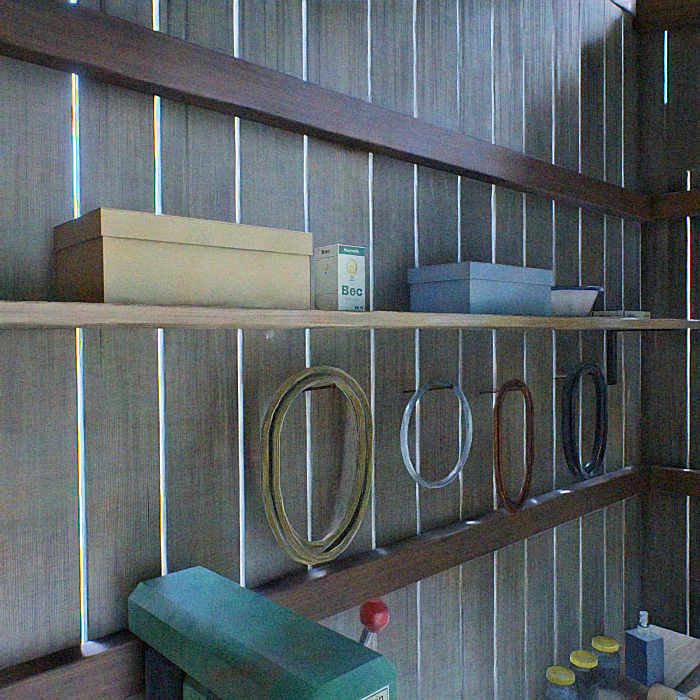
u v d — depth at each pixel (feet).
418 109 4.744
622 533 7.080
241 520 3.773
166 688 2.823
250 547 3.774
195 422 3.524
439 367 4.929
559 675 5.304
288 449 3.958
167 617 2.723
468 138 4.879
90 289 2.524
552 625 6.087
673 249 7.061
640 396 7.368
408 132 4.423
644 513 7.345
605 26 6.723
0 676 2.807
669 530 7.149
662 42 7.104
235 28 3.722
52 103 3.000
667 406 7.138
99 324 2.272
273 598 3.679
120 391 3.237
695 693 5.497
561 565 6.189
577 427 6.380
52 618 3.020
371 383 4.482
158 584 2.972
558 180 5.777
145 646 3.157
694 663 6.242
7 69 2.870
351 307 3.489
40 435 2.978
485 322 3.819
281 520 3.461
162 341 3.409
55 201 3.012
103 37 2.996
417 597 4.827
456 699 5.102
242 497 3.761
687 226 6.967
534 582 5.867
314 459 4.097
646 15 7.047
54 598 3.025
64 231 2.709
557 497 5.820
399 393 4.631
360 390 3.865
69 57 2.893
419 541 4.601
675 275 7.051
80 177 3.103
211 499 3.595
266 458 3.438
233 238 2.768
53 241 3.008
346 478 4.286
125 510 3.259
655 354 7.221
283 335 3.925
